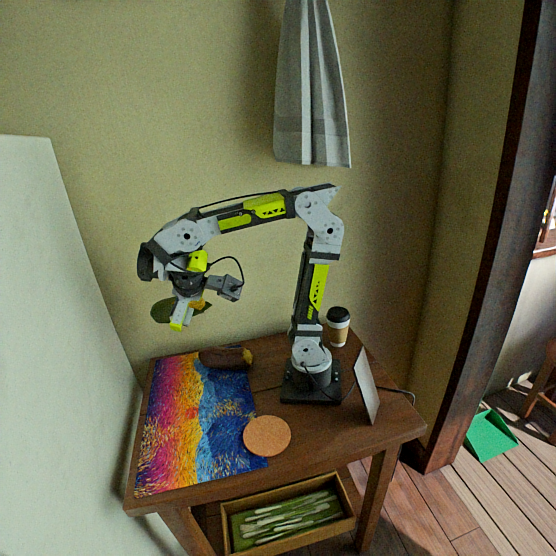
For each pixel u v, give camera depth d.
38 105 0.534
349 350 0.804
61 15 0.480
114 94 0.564
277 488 0.930
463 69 0.664
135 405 0.761
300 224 0.798
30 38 0.482
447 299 0.909
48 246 0.483
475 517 0.980
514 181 0.611
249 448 0.548
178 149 0.646
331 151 0.631
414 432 0.559
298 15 0.511
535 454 1.157
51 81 0.523
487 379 0.943
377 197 0.818
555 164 0.621
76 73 0.529
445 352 0.954
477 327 0.797
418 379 1.137
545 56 0.498
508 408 1.397
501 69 0.569
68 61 0.516
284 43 0.542
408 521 1.006
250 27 0.571
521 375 1.511
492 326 0.816
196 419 0.624
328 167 0.749
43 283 0.452
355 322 0.994
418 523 0.994
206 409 0.650
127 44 0.531
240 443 0.565
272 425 0.598
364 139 0.738
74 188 0.621
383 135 0.745
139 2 0.504
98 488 0.478
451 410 0.964
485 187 0.689
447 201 0.832
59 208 0.539
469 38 0.623
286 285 0.868
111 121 0.585
